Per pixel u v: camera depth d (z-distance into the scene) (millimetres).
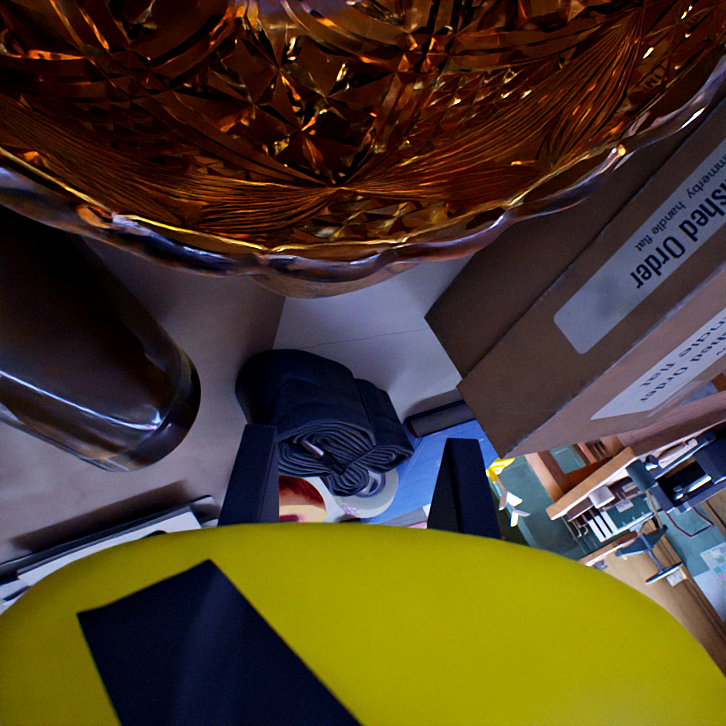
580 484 1754
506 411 269
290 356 285
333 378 300
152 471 334
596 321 230
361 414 301
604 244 226
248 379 279
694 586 4113
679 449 1731
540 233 257
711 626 3923
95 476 311
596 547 3228
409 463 464
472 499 61
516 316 268
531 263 261
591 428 305
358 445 308
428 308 316
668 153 207
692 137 196
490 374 277
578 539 3225
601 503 1694
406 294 295
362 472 353
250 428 68
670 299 205
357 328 302
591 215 235
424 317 320
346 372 322
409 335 332
